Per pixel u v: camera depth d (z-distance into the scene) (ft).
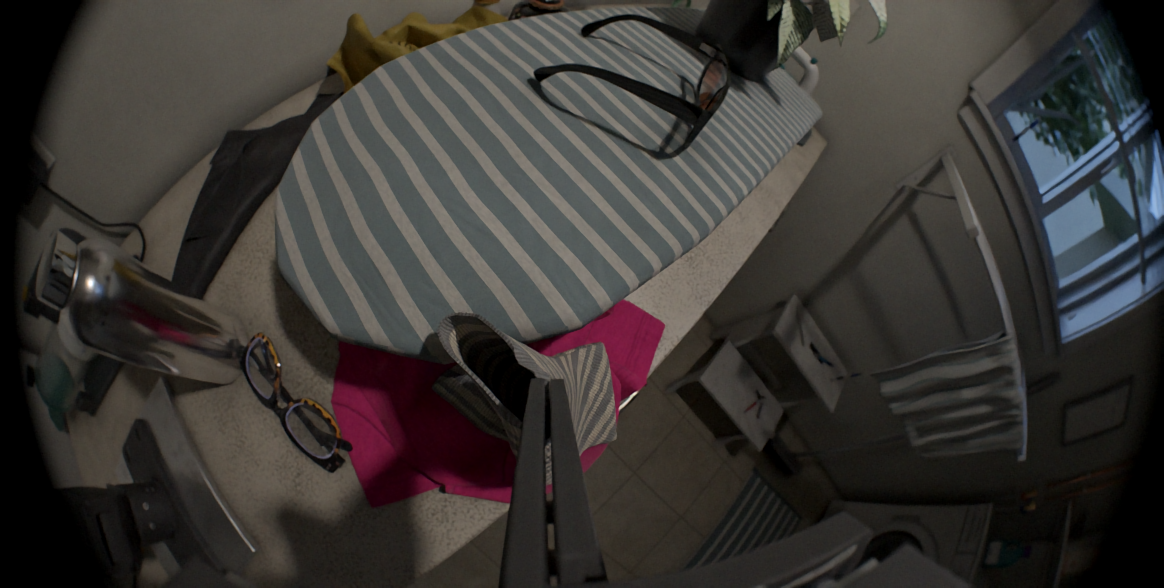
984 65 0.760
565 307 0.581
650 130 0.831
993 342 0.844
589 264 0.626
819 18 0.914
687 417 4.017
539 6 1.082
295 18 0.667
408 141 0.604
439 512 0.651
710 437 4.001
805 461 4.288
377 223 0.525
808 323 3.086
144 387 0.329
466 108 0.681
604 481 3.421
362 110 0.596
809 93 1.705
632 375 0.872
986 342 0.931
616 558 3.059
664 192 0.756
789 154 1.758
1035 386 0.978
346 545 0.516
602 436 0.755
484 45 0.790
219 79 0.549
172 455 0.310
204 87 0.503
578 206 0.667
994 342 0.839
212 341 0.439
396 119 0.615
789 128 1.151
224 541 0.302
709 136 0.910
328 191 0.511
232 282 0.632
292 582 0.380
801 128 1.204
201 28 0.327
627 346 0.973
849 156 2.057
